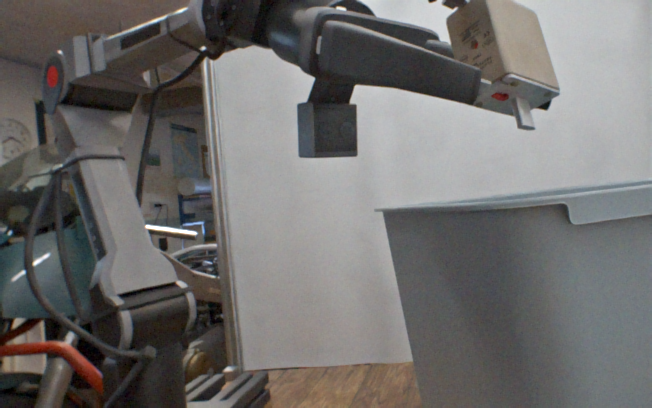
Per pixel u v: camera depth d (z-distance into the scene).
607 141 0.719
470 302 0.269
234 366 0.756
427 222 0.318
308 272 0.772
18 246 0.999
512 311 0.220
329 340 0.765
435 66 0.212
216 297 1.594
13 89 3.319
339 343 0.764
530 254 0.208
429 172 0.750
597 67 0.723
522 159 0.731
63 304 1.018
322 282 0.769
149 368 0.466
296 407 0.615
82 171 0.509
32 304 0.979
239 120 0.796
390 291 0.752
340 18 0.267
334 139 0.344
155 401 0.466
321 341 0.766
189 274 1.430
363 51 0.239
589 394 0.208
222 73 0.800
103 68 0.487
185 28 0.420
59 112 0.503
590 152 0.723
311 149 0.334
